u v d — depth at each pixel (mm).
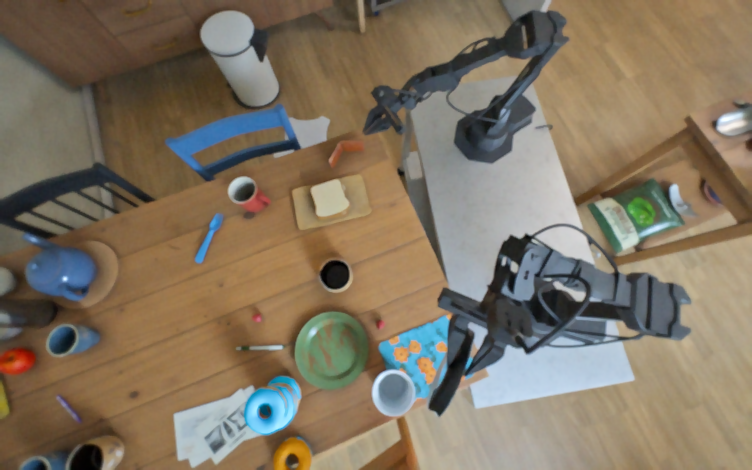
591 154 1863
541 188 1090
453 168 1113
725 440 1466
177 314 910
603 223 1487
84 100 1913
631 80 1997
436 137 1146
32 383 865
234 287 930
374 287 926
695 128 1059
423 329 891
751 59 2031
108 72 1773
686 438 1470
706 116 1056
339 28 2129
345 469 1450
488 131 1035
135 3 1530
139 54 1749
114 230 980
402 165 1704
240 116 984
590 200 1786
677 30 2099
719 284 1656
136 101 1990
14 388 862
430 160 1122
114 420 839
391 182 1014
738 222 1069
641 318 529
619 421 1491
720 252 1700
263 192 969
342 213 966
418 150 1161
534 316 898
